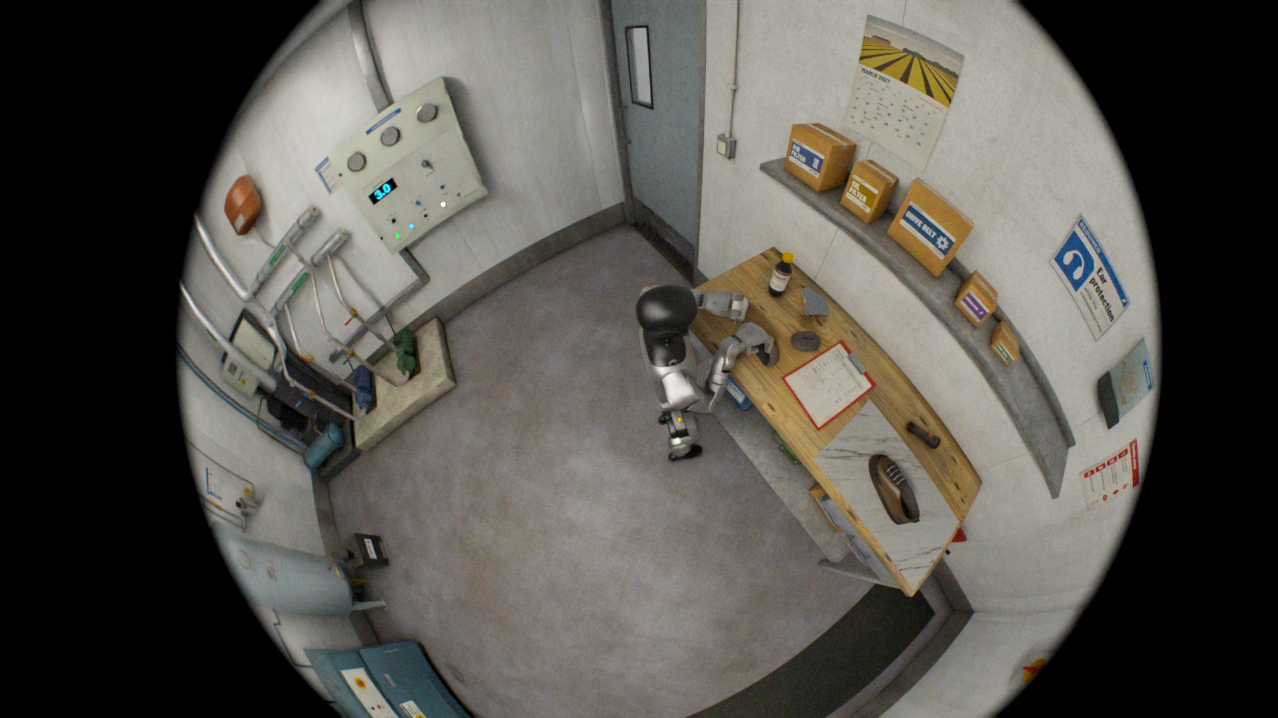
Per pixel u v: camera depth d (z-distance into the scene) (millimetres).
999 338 485
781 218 1233
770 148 1038
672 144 1642
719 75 961
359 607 774
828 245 1091
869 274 985
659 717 877
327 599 512
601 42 1338
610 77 1559
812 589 1304
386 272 1620
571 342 2176
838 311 1182
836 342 1109
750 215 1394
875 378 1025
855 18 388
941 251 580
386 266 1592
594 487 1681
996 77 183
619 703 939
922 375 947
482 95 1234
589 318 2274
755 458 1576
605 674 1065
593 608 1307
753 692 955
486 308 2377
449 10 602
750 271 1294
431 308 2128
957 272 643
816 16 472
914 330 906
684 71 1149
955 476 791
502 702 815
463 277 2165
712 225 1715
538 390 1996
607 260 2571
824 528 1349
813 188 810
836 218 769
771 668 1048
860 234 726
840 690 843
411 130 994
